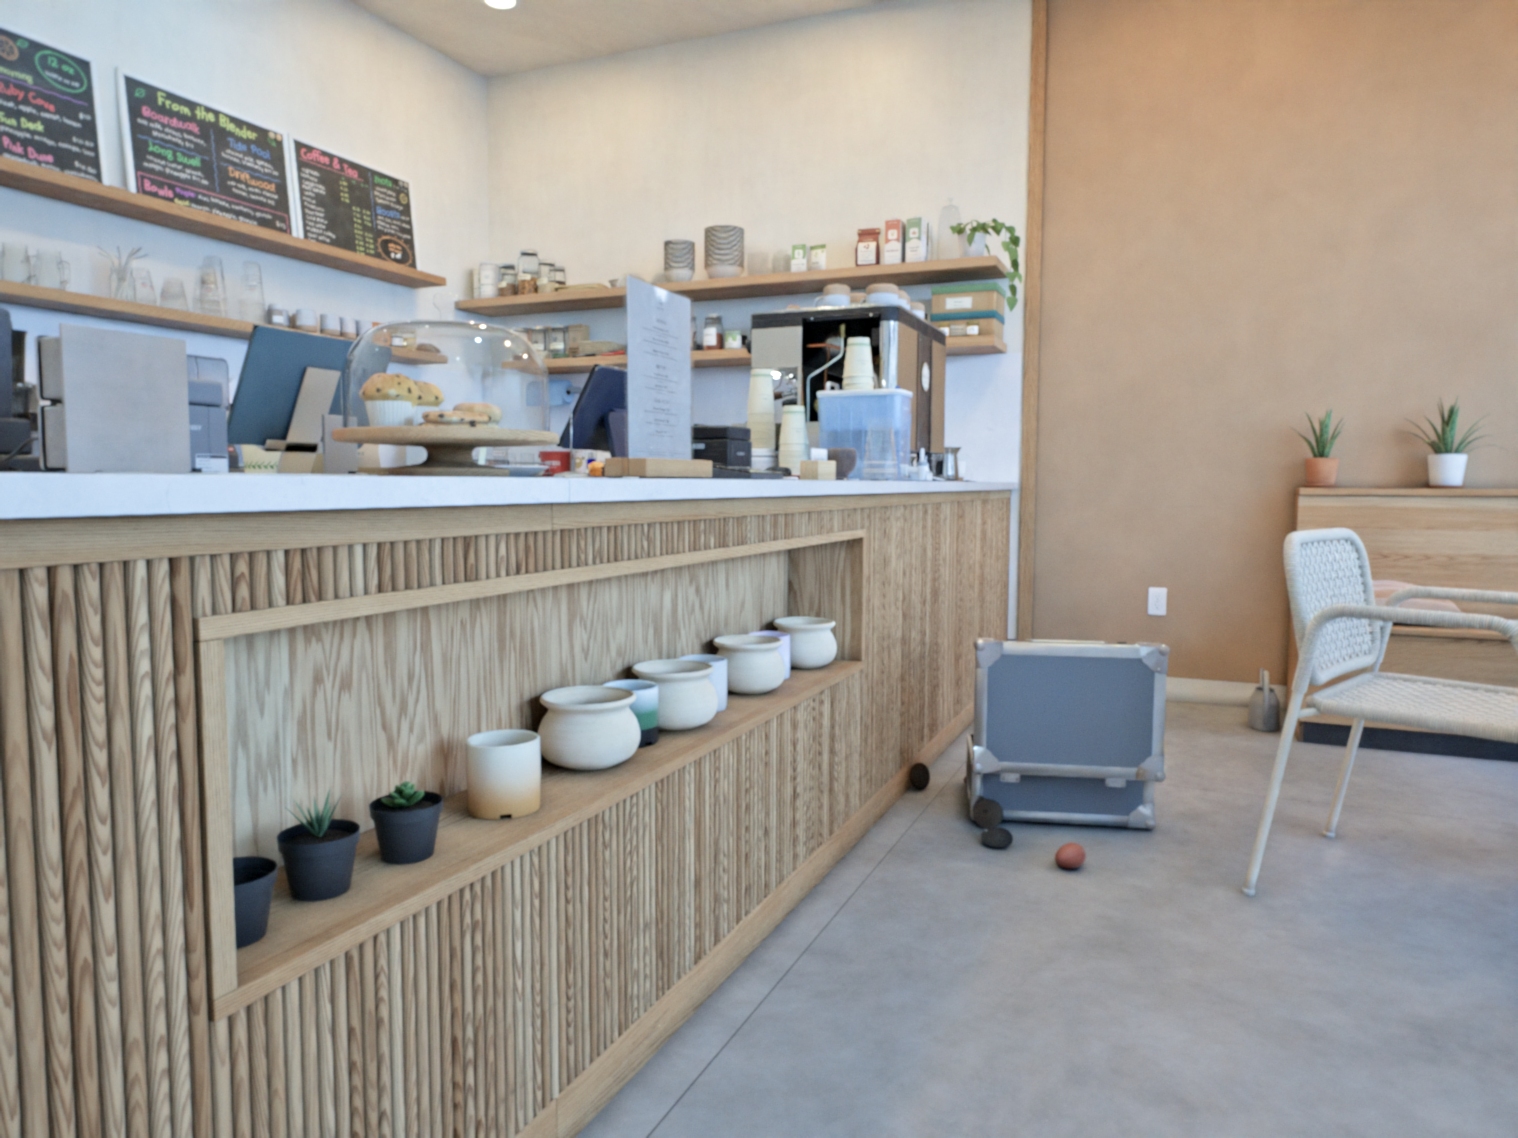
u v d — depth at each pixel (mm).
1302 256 3960
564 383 5214
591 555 1394
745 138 4853
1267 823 2215
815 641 2406
